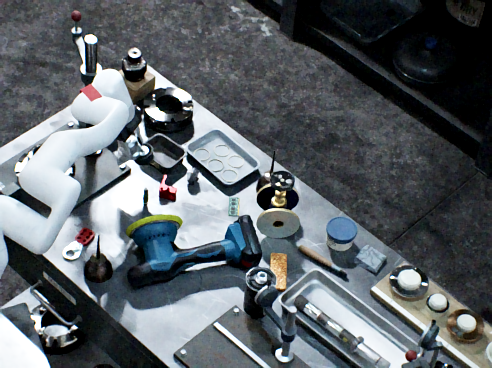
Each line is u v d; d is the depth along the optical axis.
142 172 3.607
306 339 3.277
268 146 4.958
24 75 5.106
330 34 5.259
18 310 3.476
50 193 2.996
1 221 3.009
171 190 3.545
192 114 3.706
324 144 4.990
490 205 4.850
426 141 5.046
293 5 5.245
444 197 4.858
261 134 4.997
